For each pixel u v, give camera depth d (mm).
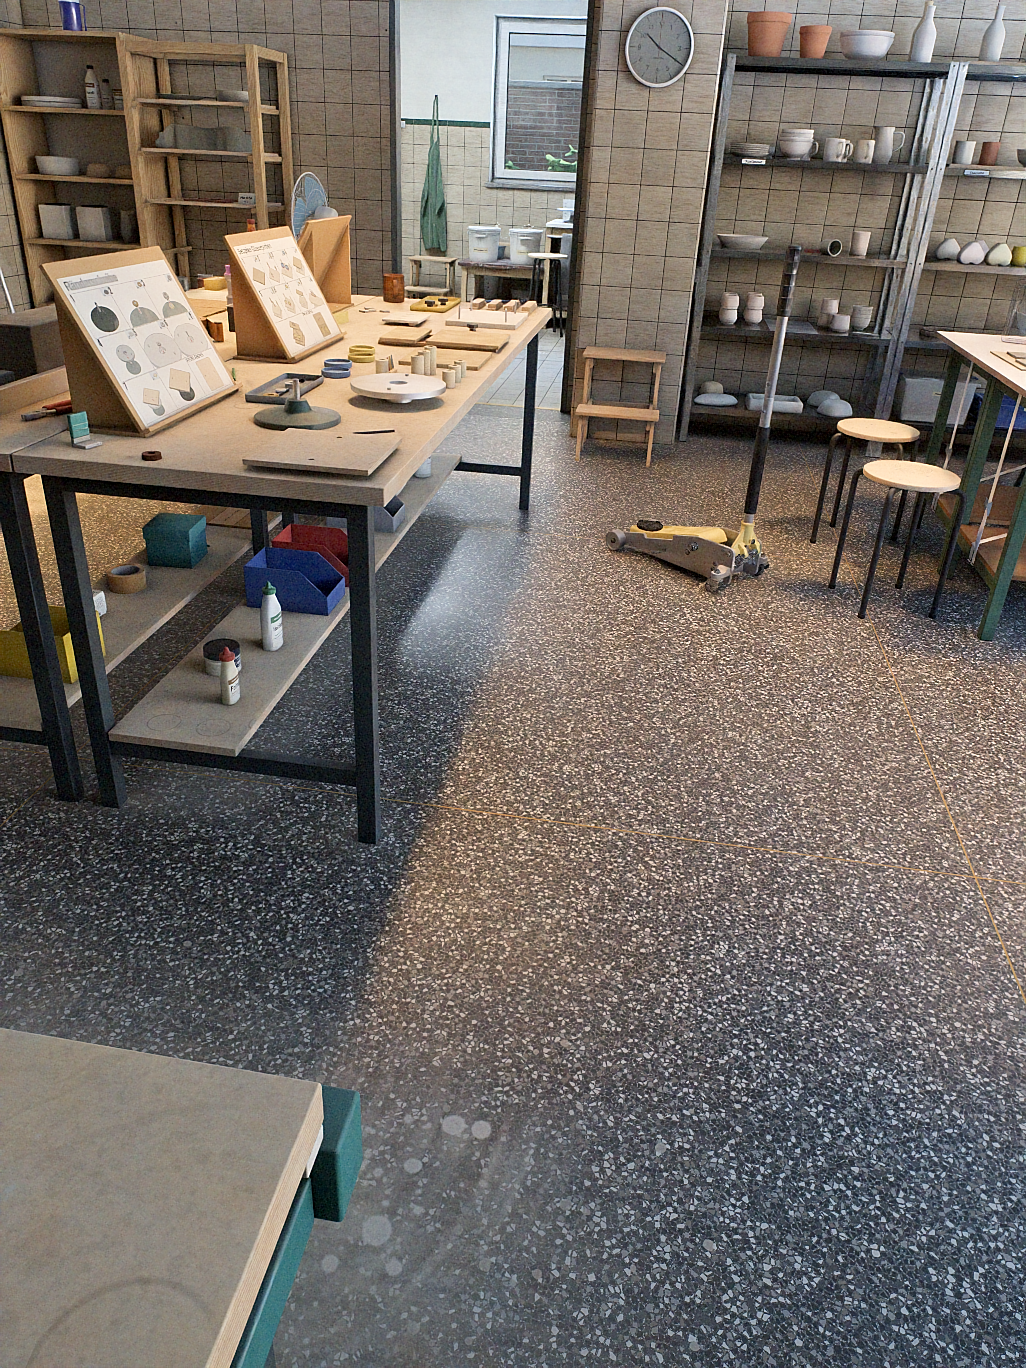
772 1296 1277
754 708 2668
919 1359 1216
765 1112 1527
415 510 3405
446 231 8829
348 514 1732
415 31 8146
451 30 8101
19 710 2114
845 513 3330
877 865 2085
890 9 4570
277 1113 469
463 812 2189
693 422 5592
